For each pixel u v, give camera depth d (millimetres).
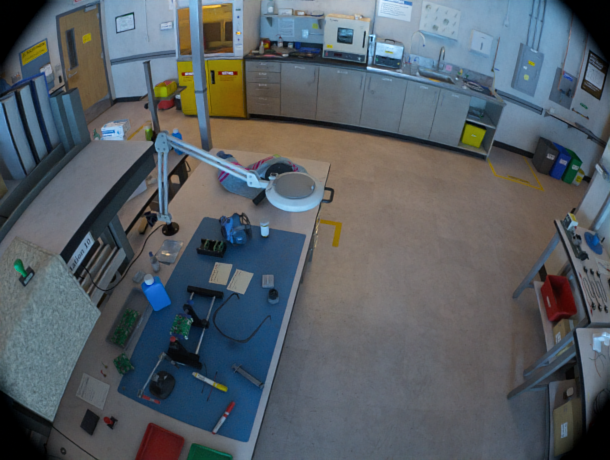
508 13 2607
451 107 3291
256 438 823
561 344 1344
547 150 3405
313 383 1736
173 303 1153
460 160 3616
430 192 3085
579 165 3329
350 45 3146
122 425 775
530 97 3340
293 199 1068
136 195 1603
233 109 3895
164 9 3471
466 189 3179
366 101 3517
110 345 987
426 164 3462
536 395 1546
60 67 3051
